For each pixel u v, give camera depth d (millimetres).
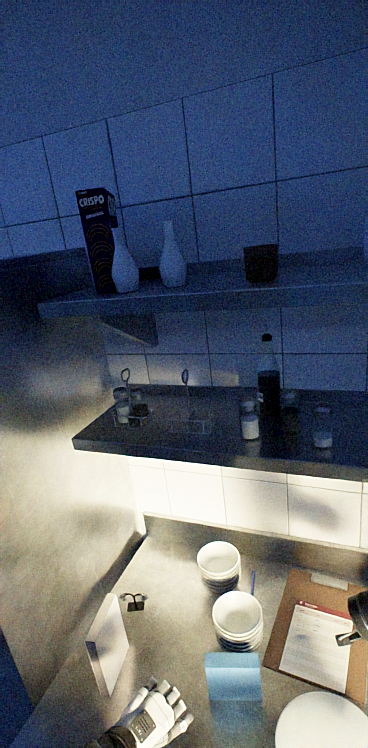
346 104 800
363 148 817
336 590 1162
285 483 1191
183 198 987
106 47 923
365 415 943
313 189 877
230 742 857
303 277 761
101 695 976
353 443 838
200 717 907
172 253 832
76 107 1000
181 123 924
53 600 1064
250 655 911
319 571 1235
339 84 792
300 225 914
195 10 834
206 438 934
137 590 1252
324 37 775
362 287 642
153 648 1071
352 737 816
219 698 932
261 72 833
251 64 834
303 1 766
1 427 889
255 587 1209
